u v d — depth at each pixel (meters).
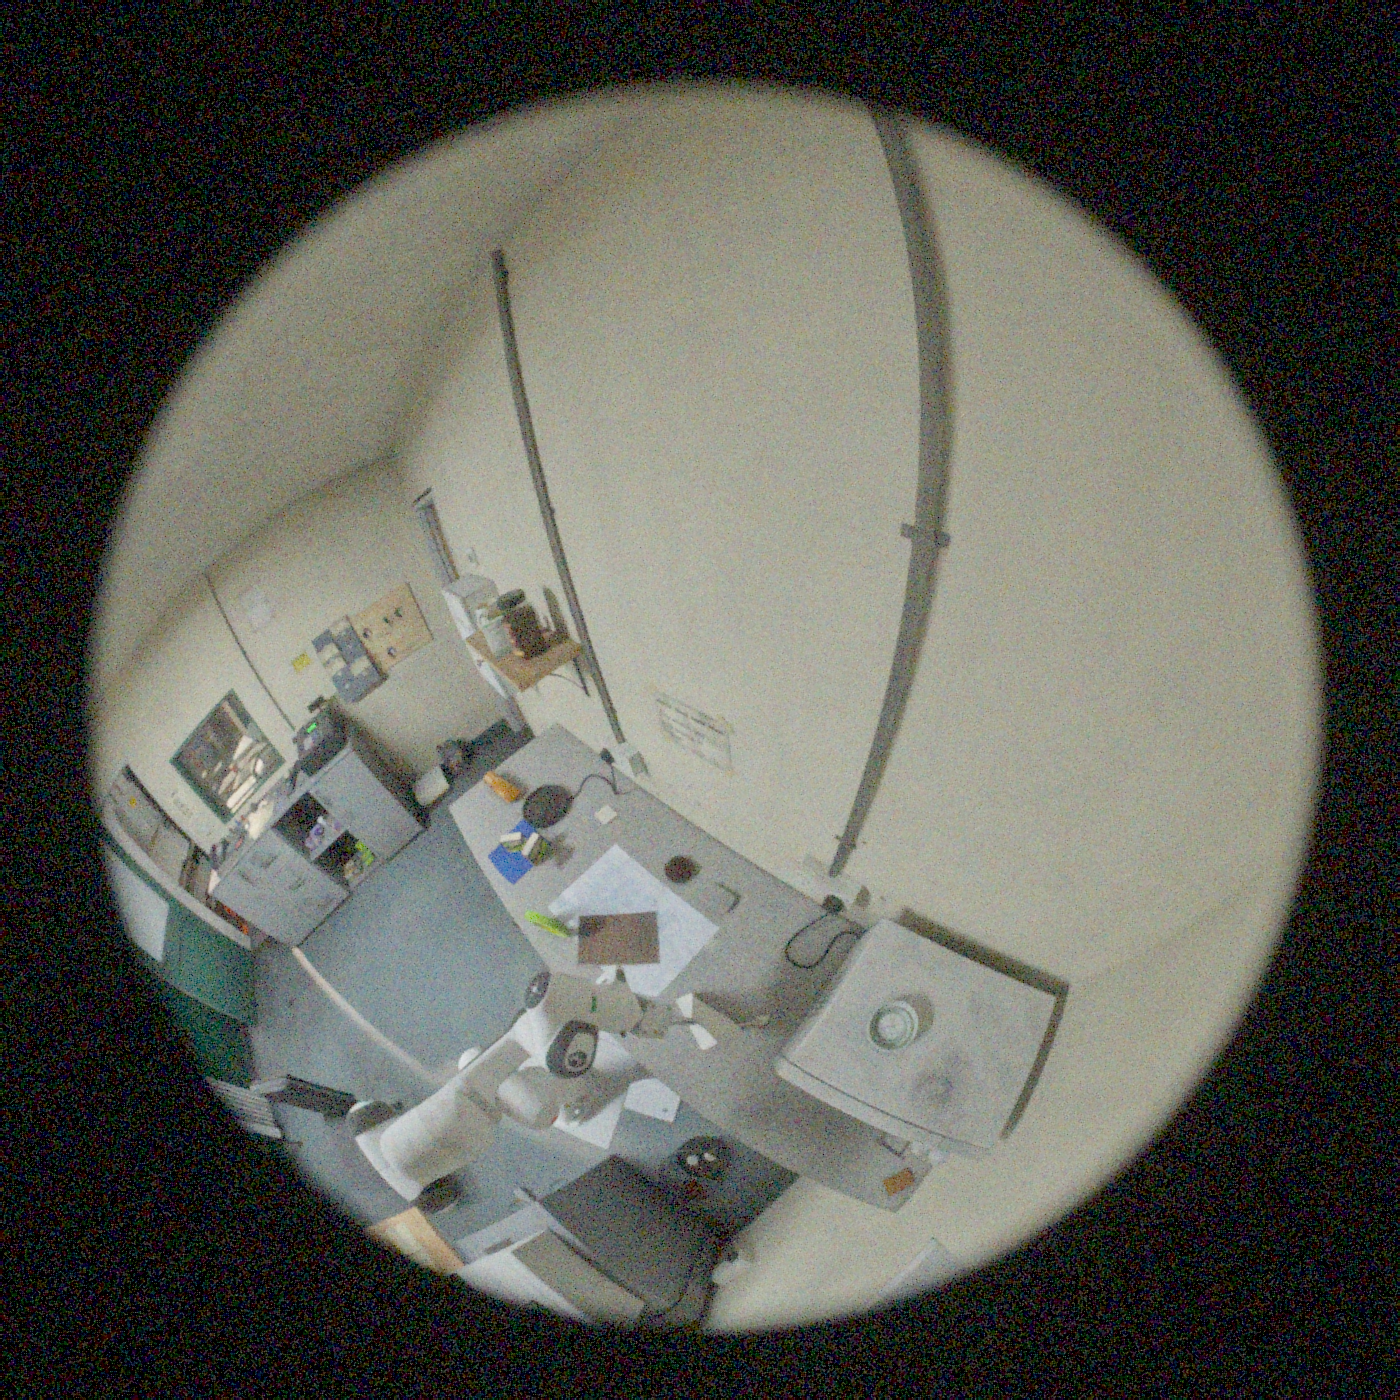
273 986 0.895
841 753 0.521
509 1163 0.617
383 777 1.927
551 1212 0.274
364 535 1.561
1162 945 0.176
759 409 0.302
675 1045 0.623
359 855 1.903
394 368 0.524
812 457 0.305
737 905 0.899
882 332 0.180
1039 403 0.137
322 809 1.735
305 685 1.509
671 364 0.316
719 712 0.673
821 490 0.322
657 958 0.799
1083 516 0.162
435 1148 0.138
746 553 0.433
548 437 0.527
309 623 1.432
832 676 0.455
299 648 1.412
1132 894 0.229
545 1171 0.624
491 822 1.174
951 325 0.140
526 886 0.979
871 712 0.443
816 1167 0.337
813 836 0.702
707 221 0.157
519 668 0.864
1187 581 0.105
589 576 0.704
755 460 0.345
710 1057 0.595
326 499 1.235
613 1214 0.370
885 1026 0.419
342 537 1.437
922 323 0.145
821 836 0.682
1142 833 0.208
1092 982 0.301
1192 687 0.127
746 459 0.351
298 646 1.403
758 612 0.478
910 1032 0.395
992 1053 0.315
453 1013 1.227
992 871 0.418
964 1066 0.318
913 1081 0.330
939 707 0.368
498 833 1.136
